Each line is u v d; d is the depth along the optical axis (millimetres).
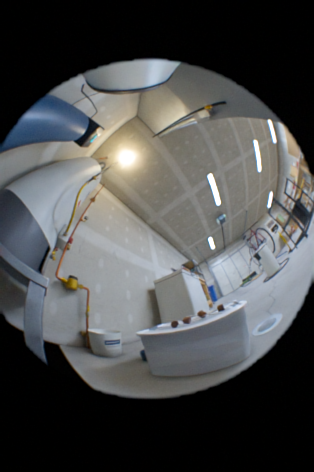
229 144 1547
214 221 3486
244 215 3591
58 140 230
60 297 463
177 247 4186
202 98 182
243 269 3708
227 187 2516
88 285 753
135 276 1368
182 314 886
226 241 4814
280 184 2014
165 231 3416
